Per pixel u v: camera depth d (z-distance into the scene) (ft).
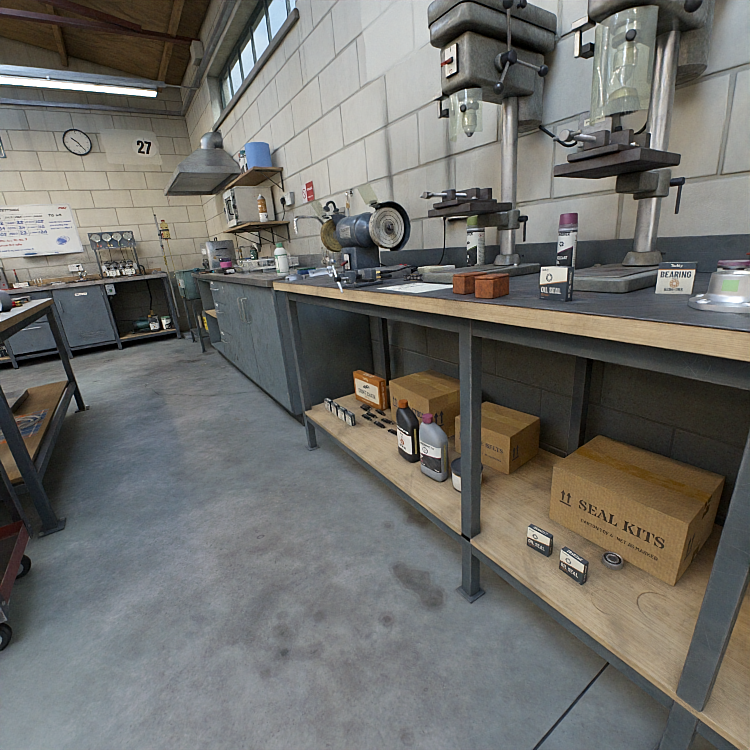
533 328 2.426
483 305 2.542
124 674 3.251
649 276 2.537
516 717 2.750
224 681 3.150
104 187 16.243
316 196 8.575
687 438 3.581
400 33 5.317
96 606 3.944
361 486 5.641
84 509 5.587
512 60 3.205
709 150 2.954
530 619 3.470
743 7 2.593
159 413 8.982
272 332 7.215
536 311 2.219
